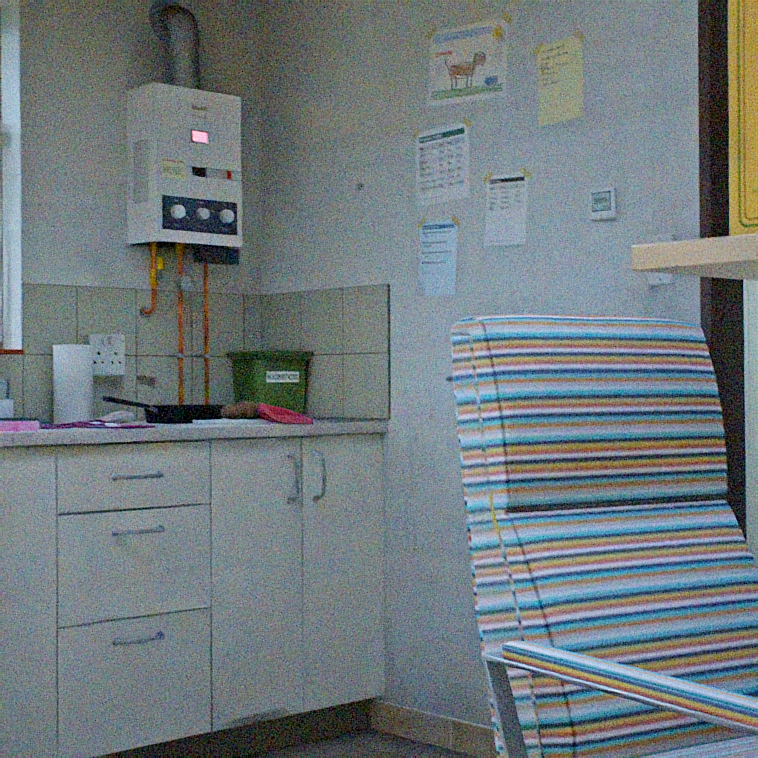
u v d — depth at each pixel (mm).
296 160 4387
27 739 3304
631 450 2715
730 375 3294
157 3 4258
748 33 980
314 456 3906
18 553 3294
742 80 984
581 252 3541
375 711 4097
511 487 2576
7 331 4004
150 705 3534
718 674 2607
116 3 4169
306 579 3880
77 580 3398
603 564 2591
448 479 3889
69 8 4063
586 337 2732
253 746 3831
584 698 2445
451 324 3881
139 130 4128
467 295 3836
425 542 3956
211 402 4368
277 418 3870
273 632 3800
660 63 3364
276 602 3808
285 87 4428
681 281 3317
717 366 3259
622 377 2740
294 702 3846
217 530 3679
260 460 3778
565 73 3579
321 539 3919
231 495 3711
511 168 3717
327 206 4275
